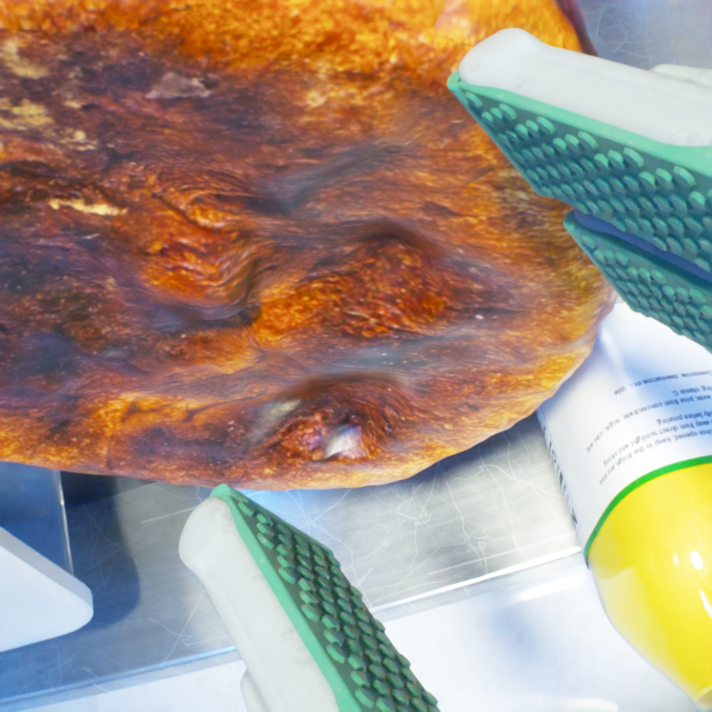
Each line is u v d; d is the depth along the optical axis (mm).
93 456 296
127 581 470
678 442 305
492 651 423
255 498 477
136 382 267
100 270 224
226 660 444
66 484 487
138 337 249
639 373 322
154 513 488
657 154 105
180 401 283
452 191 201
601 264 165
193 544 147
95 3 151
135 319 242
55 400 274
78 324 240
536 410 378
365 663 130
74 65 162
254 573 136
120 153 191
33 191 197
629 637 317
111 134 184
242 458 311
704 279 136
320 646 122
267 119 175
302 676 120
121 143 188
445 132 183
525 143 138
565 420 346
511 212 204
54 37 155
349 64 163
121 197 203
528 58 130
